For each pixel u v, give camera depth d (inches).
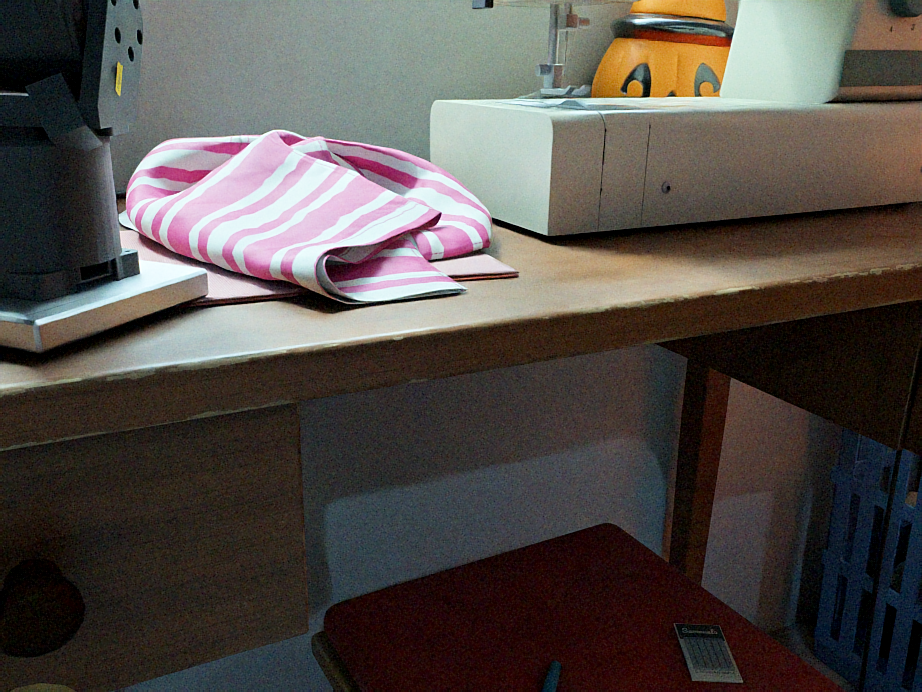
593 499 42.66
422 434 36.81
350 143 22.01
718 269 18.35
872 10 24.56
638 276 17.66
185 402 12.43
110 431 12.11
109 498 13.17
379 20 30.61
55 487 12.75
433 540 38.82
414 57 31.60
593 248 20.25
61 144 12.68
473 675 22.83
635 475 43.50
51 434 11.72
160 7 27.35
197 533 14.01
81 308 12.67
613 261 18.96
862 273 18.45
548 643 24.12
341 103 30.88
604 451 42.01
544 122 20.03
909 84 26.09
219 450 13.74
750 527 48.97
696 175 22.11
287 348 13.04
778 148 23.11
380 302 15.50
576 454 41.23
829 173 24.27
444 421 37.13
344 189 19.42
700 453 41.17
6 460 12.32
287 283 16.15
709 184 22.40
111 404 11.96
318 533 35.92
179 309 14.88
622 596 26.28
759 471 47.84
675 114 21.43
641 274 17.83
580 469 41.64
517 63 33.57
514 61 33.49
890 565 44.77
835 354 24.98
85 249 13.35
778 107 23.14
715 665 23.29
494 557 28.27
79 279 13.46
